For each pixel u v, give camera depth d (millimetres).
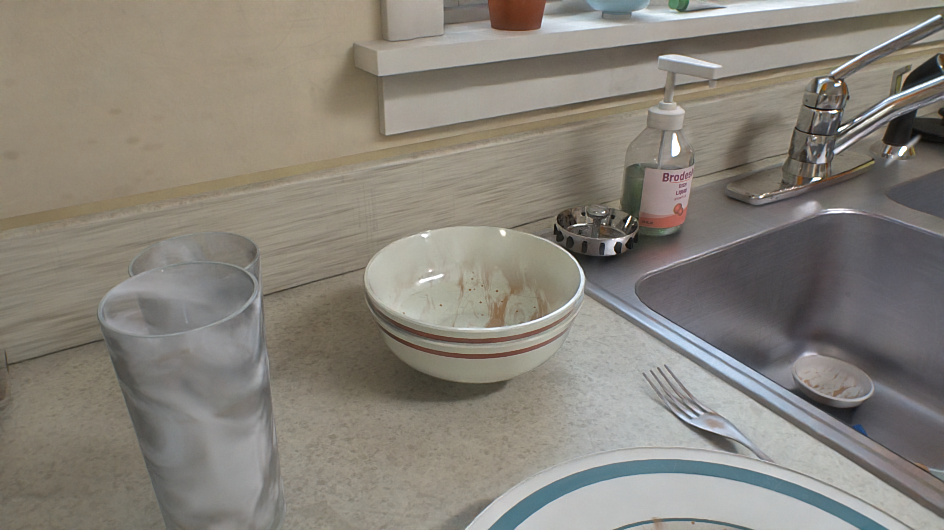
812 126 796
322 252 603
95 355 512
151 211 510
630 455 368
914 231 727
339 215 598
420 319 511
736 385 481
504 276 546
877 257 764
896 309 758
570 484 352
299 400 467
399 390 477
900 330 759
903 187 847
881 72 997
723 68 813
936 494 388
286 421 447
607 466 362
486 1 681
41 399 466
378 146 614
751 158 904
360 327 549
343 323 554
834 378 782
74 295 502
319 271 609
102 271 507
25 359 503
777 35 844
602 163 753
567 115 723
